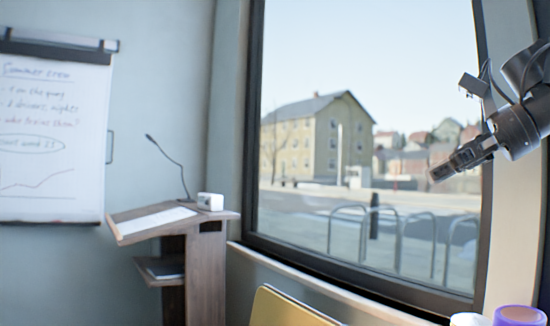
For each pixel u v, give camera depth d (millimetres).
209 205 1302
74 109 1479
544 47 364
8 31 1308
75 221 1419
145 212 1430
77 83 1488
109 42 1618
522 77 378
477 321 507
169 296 1551
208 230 1424
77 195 1473
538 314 450
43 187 1385
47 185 1396
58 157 1431
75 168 1474
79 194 1478
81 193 1484
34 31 1405
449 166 413
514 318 453
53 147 1419
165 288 1543
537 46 382
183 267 1337
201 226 1496
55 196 1415
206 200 1301
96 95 1539
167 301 1543
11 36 1332
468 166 414
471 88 432
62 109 1446
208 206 1308
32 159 1362
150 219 1274
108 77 1576
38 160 1378
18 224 1271
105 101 1567
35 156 1371
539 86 379
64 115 1452
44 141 1396
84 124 1504
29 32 1391
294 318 828
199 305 1228
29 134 1358
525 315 456
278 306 895
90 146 1517
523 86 379
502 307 502
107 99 1573
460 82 441
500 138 393
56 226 1368
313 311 796
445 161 423
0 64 1281
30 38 1382
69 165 1458
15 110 1323
